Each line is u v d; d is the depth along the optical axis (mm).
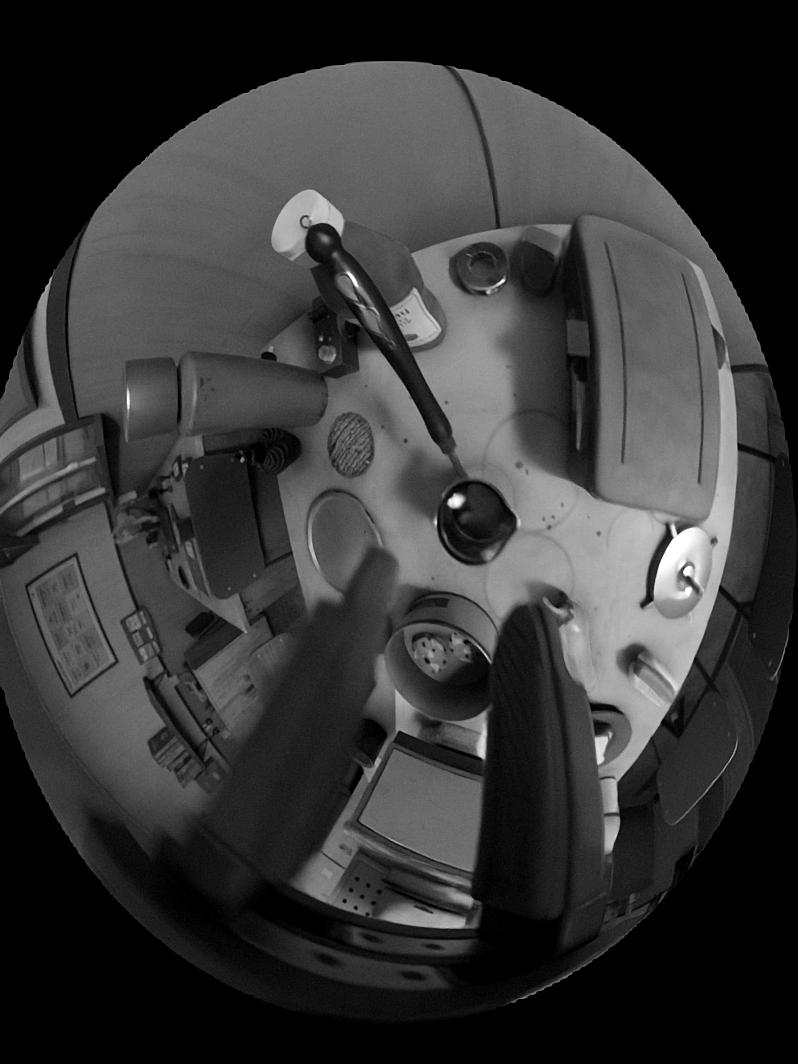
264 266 183
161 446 645
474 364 225
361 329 267
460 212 144
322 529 398
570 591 245
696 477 87
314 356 311
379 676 461
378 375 279
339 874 1098
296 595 1806
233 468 614
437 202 133
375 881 244
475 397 237
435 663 350
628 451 119
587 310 107
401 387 271
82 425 203
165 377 126
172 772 1229
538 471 229
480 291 183
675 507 105
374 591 56
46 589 480
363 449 319
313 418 320
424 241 195
